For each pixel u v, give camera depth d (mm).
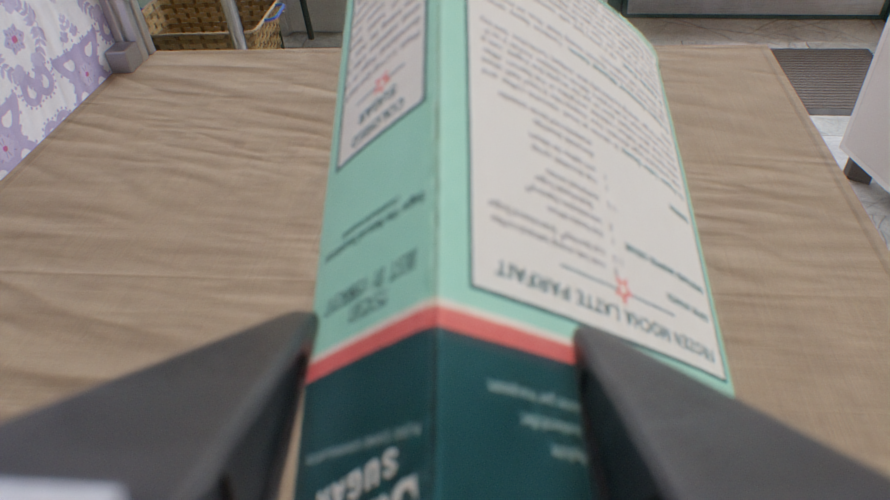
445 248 104
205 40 1824
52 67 684
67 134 677
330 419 108
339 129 145
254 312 469
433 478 86
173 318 469
